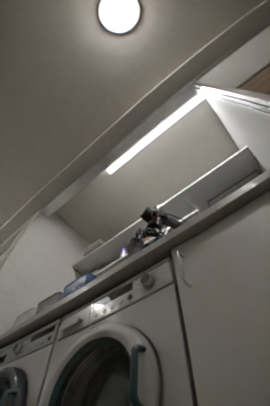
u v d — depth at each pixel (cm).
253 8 154.6
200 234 80.7
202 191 180.6
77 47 173.4
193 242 80.3
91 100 193.9
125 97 192.3
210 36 167.2
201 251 74.7
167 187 233.5
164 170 224.4
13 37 168.7
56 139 211.3
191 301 63.8
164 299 71.7
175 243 84.7
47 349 94.3
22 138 211.1
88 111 198.5
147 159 219.2
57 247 223.2
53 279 196.5
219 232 75.1
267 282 52.5
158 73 182.4
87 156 207.1
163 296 72.9
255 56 113.4
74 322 90.1
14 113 199.6
